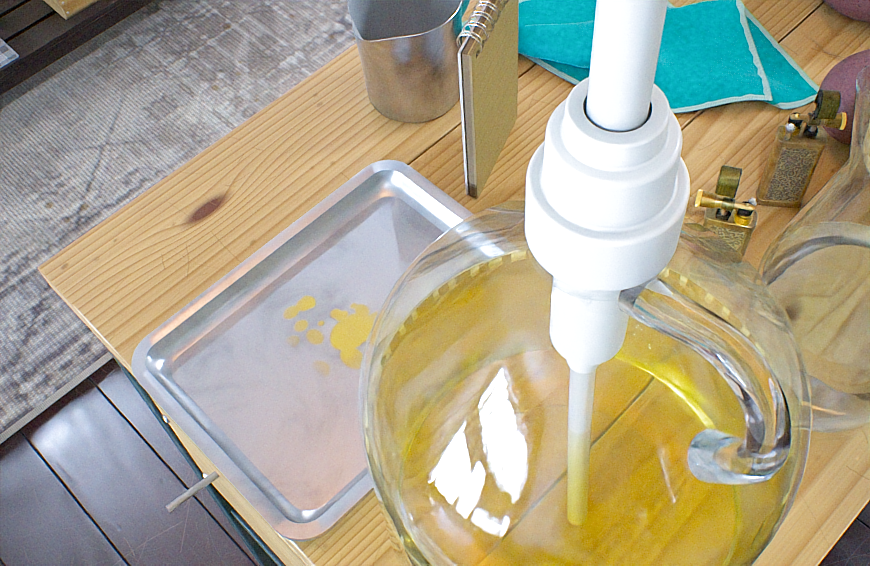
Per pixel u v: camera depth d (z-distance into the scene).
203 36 1.971
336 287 0.588
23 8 1.795
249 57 1.928
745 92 0.648
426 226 0.610
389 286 0.586
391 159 0.648
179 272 0.606
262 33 1.965
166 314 0.588
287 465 0.524
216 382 0.556
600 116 0.225
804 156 0.568
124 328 0.584
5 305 1.624
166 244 0.618
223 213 0.630
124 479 1.440
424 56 0.611
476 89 0.547
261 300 0.586
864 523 1.342
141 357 0.553
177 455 1.457
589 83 0.224
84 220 1.717
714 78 0.663
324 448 0.529
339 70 0.698
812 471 0.510
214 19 1.997
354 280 0.590
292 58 1.919
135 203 0.639
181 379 0.558
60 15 1.778
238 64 1.919
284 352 0.564
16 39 1.748
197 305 0.571
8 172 1.791
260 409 0.544
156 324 0.585
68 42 1.772
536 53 0.681
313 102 0.682
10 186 1.771
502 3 0.536
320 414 0.540
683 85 0.665
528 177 0.255
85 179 1.771
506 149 0.647
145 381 0.544
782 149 0.565
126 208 0.637
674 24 0.696
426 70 0.622
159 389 0.540
